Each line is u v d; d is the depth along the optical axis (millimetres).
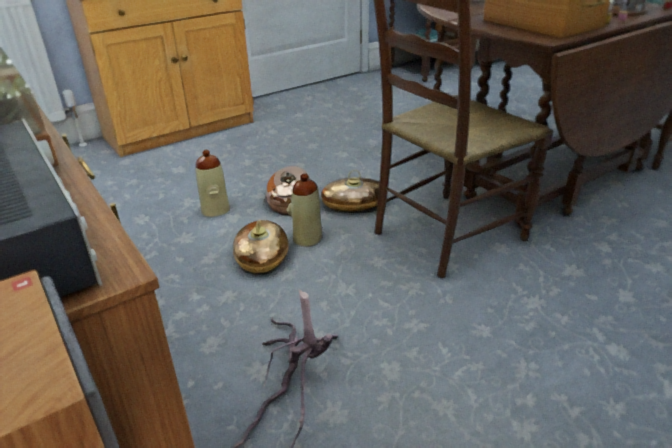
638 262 1947
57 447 498
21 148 893
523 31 1802
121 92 2626
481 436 1363
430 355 1595
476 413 1421
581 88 1795
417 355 1596
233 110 3006
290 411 1440
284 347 1635
